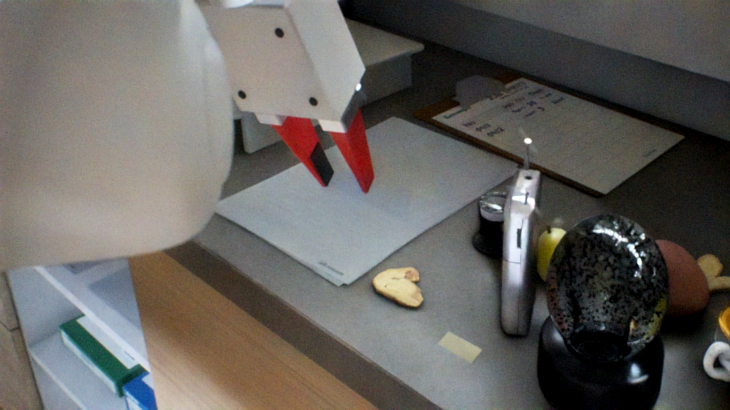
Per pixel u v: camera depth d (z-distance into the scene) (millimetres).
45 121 202
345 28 514
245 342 827
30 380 1519
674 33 1002
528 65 1219
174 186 221
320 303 696
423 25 1340
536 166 939
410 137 993
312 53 483
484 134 1009
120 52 205
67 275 1257
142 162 213
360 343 652
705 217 859
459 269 751
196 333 903
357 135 564
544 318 692
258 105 537
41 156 204
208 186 236
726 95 1021
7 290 1436
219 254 755
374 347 648
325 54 496
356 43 1127
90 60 202
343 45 514
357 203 844
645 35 1030
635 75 1100
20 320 1465
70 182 208
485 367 633
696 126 1063
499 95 1126
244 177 890
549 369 587
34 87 199
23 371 1503
